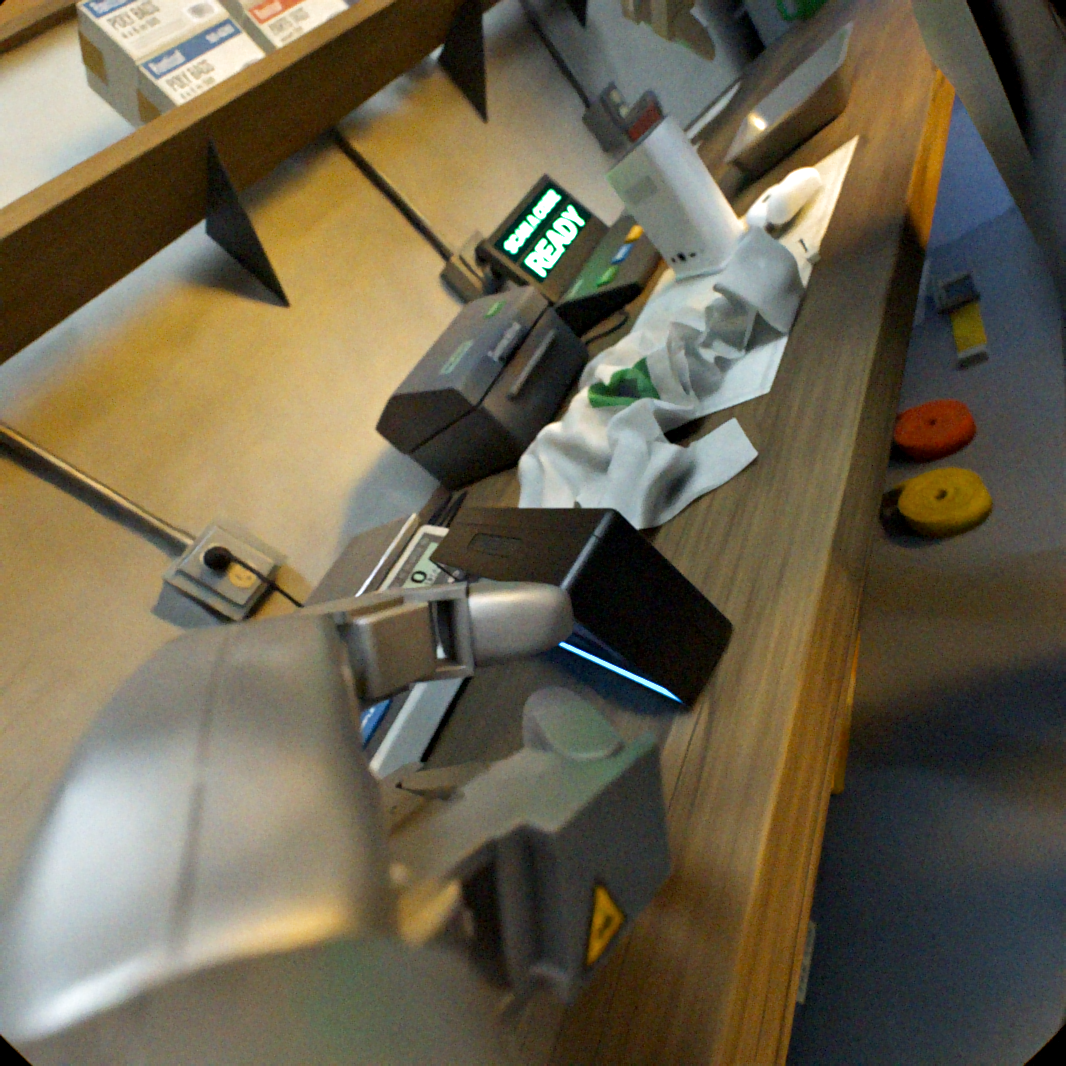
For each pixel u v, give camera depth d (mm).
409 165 948
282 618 100
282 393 765
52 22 650
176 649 85
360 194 882
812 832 187
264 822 52
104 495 610
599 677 280
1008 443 917
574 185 1204
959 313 1193
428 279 939
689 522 308
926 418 1018
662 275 688
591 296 742
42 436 603
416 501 867
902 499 944
